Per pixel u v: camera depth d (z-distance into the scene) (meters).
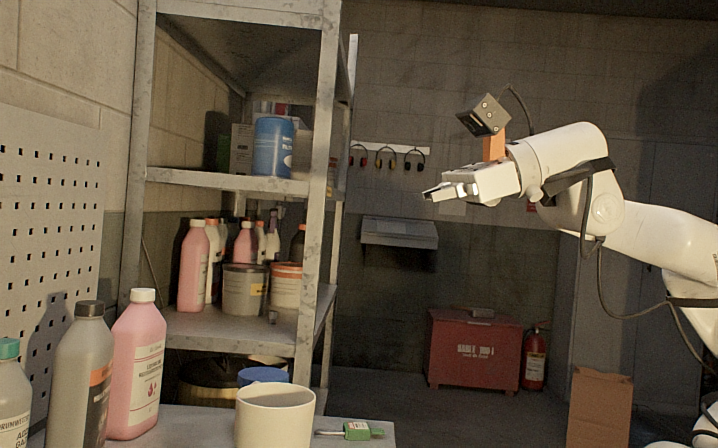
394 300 4.599
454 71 4.559
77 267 1.042
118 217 1.238
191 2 1.254
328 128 1.258
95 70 1.095
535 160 0.761
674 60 4.565
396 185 4.578
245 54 1.658
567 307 4.293
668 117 4.574
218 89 1.901
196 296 1.502
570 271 4.293
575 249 4.231
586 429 3.310
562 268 4.471
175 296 1.648
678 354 4.193
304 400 0.863
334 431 1.055
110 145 1.175
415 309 4.601
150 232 1.420
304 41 1.466
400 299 4.599
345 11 4.546
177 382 1.744
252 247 1.664
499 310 4.604
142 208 1.260
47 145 0.920
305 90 2.102
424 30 4.551
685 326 4.189
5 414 0.703
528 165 0.759
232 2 1.253
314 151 1.259
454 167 4.576
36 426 0.972
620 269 4.178
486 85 4.563
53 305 0.977
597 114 4.572
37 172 0.899
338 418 1.132
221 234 1.759
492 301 4.602
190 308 1.499
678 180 4.165
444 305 4.601
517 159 0.759
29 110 0.907
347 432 1.034
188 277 1.496
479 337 4.206
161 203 1.476
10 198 0.842
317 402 2.105
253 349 1.271
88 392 0.826
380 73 4.558
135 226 1.261
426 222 4.581
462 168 0.815
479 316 4.339
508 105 4.567
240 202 2.257
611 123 4.574
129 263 1.263
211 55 1.711
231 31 1.442
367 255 4.590
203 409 1.124
